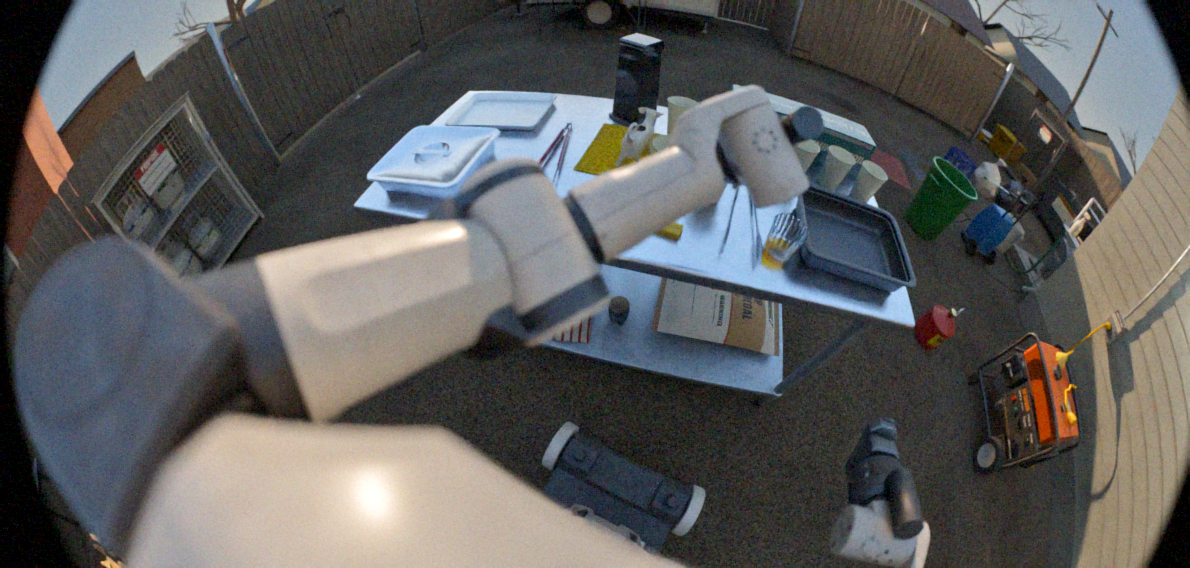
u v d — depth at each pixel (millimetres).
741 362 1296
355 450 54
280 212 2096
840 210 767
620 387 1437
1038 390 797
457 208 219
